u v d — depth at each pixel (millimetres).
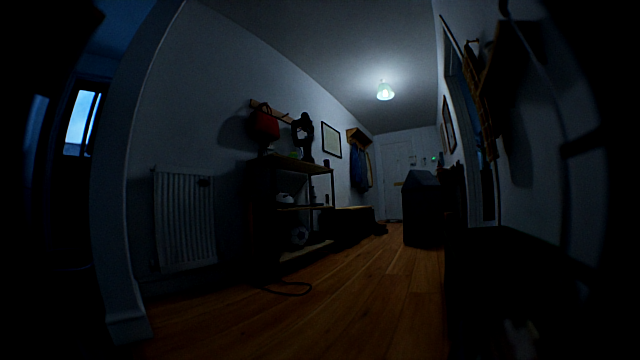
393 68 2073
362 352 472
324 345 529
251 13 1169
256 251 1416
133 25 747
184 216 882
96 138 333
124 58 363
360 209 2360
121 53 970
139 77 445
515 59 310
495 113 629
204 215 993
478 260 401
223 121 1231
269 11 1184
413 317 622
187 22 846
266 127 1429
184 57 902
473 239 794
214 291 932
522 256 314
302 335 594
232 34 1231
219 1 939
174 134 915
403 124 3994
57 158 617
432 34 1342
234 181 1304
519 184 551
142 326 378
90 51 633
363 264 1434
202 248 952
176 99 905
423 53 1682
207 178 1028
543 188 355
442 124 2858
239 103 1354
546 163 324
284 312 771
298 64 2041
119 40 798
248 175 1368
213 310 721
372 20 1316
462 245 828
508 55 312
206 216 1000
